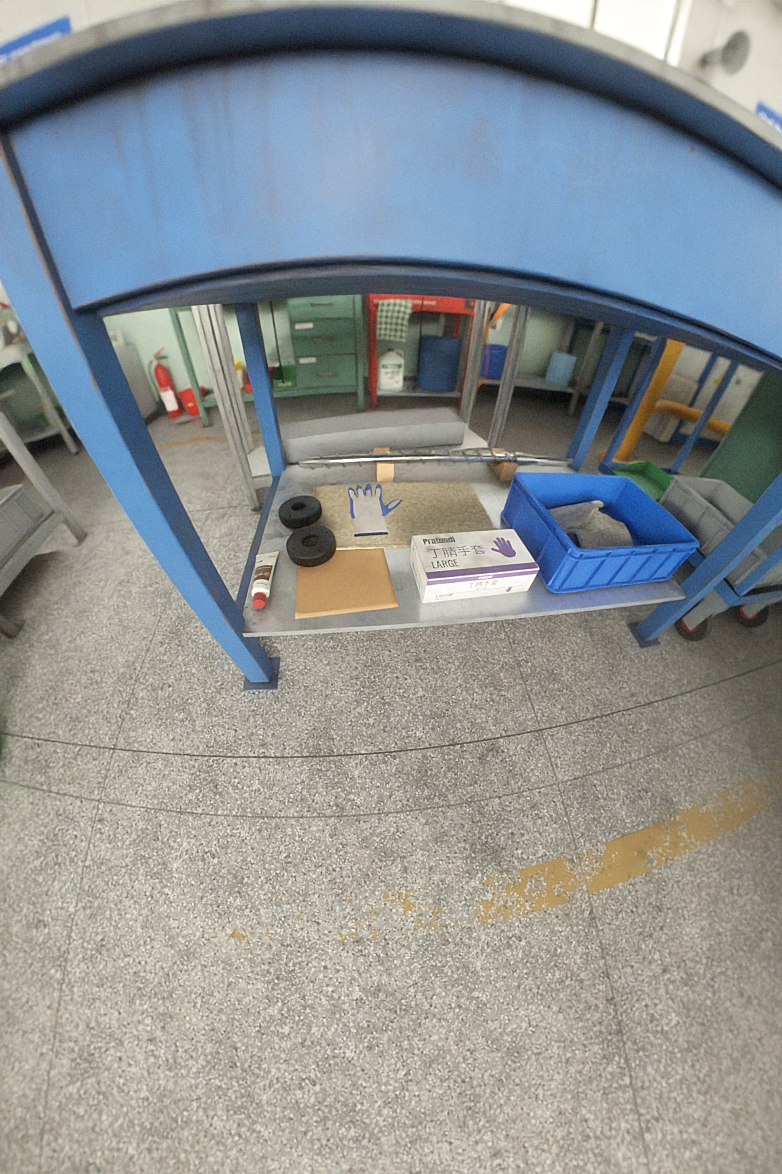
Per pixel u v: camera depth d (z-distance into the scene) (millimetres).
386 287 353
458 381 2233
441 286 295
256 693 668
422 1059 236
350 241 159
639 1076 171
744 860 353
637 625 770
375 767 565
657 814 453
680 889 352
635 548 509
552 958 321
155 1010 256
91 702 624
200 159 107
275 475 964
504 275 195
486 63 74
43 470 1687
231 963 324
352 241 159
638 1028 220
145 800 493
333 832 483
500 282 200
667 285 166
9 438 696
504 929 362
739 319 173
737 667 654
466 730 611
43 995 226
